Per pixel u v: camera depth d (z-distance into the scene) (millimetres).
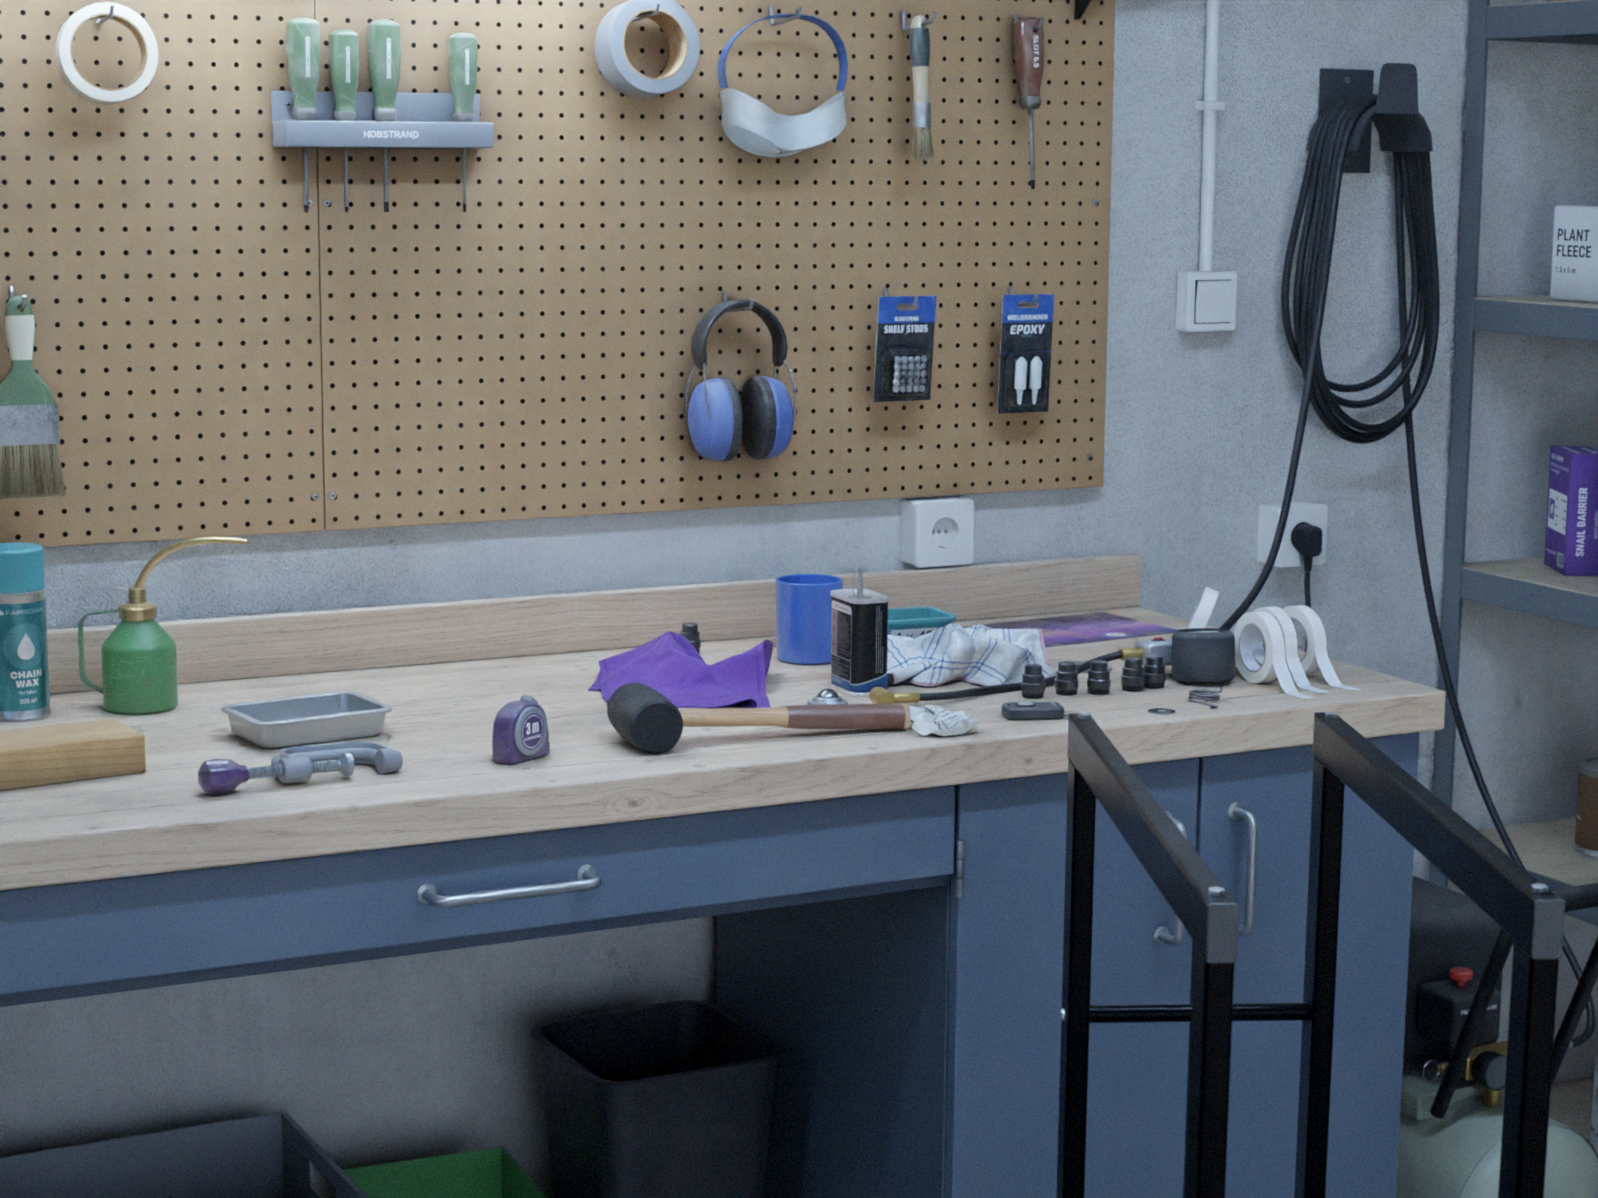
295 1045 3094
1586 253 3535
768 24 3138
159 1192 2939
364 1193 2766
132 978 2333
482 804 2439
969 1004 2733
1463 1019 3279
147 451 2886
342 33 2868
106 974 2321
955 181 3282
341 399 2975
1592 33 3407
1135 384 3476
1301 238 3506
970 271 3311
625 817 2507
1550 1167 3209
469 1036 3192
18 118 2771
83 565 2898
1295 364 3586
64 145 2796
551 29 3018
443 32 2962
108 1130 3008
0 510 2825
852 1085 2952
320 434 2970
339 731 2634
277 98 2886
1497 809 3873
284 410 2948
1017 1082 2776
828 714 2676
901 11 3212
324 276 2945
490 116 3002
